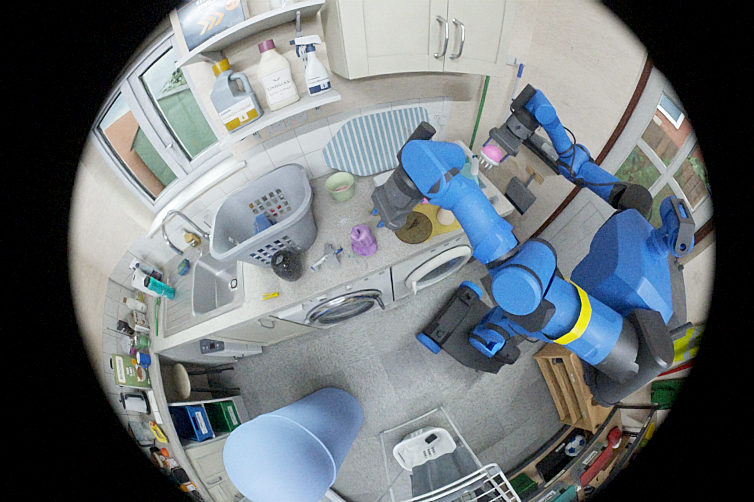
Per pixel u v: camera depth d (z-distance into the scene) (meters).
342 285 0.662
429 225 0.736
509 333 0.715
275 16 0.172
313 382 1.179
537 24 0.345
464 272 1.594
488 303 1.449
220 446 0.425
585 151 0.363
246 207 0.637
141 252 0.506
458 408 1.052
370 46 0.306
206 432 0.429
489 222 0.265
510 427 0.890
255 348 1.173
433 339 1.190
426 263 0.963
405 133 0.829
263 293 0.625
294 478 0.237
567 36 0.264
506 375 1.138
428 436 0.946
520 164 1.169
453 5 0.212
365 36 0.277
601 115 0.420
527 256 0.231
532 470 0.508
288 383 1.158
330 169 0.922
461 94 0.797
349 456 0.855
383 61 0.351
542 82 0.632
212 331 0.533
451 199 0.282
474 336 1.047
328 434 0.552
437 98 0.779
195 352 0.782
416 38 0.311
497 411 0.992
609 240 0.233
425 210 0.782
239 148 0.587
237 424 0.739
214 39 0.125
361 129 0.758
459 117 0.938
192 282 0.637
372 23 0.247
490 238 0.261
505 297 0.236
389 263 0.676
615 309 0.170
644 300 0.113
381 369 1.242
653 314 0.086
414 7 0.220
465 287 1.336
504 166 1.334
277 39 0.309
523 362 1.168
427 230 0.726
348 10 0.196
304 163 0.820
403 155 0.302
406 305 1.481
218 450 0.383
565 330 0.178
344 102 0.656
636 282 0.132
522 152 1.097
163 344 0.449
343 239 0.728
